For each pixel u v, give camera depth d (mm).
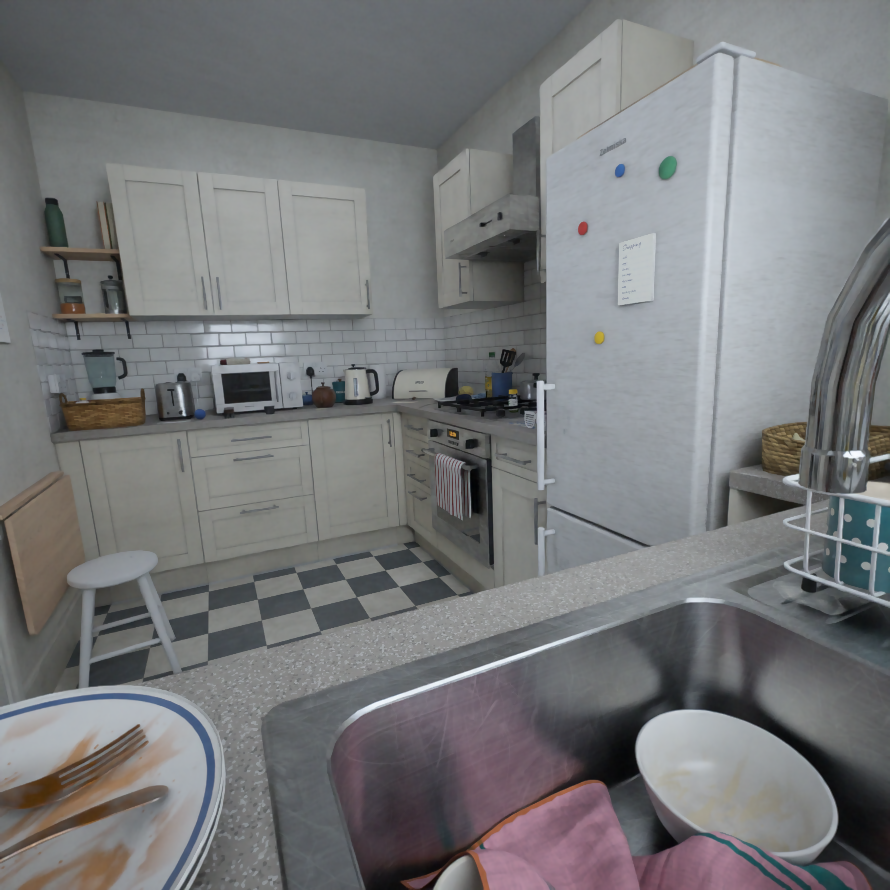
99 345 2754
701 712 516
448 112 2874
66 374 2573
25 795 299
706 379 1064
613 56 1533
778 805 459
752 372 1124
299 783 324
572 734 484
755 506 1109
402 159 3296
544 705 466
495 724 444
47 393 2245
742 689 523
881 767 415
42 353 2249
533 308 2590
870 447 930
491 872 329
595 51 1596
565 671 473
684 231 1051
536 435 1643
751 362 1117
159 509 2492
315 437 2756
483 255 2347
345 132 3070
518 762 459
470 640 481
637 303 1187
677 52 1612
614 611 518
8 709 365
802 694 469
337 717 382
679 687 543
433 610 540
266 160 2962
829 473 223
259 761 347
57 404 2366
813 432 228
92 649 2126
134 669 1971
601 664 492
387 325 3421
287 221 2758
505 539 2006
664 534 1193
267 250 2746
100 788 314
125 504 2426
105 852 272
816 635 461
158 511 2492
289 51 2245
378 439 2921
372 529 2984
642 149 1123
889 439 954
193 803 285
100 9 1935
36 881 258
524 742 460
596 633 486
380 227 3304
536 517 1699
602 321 1298
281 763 339
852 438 218
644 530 1250
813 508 811
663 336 1130
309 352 3232
